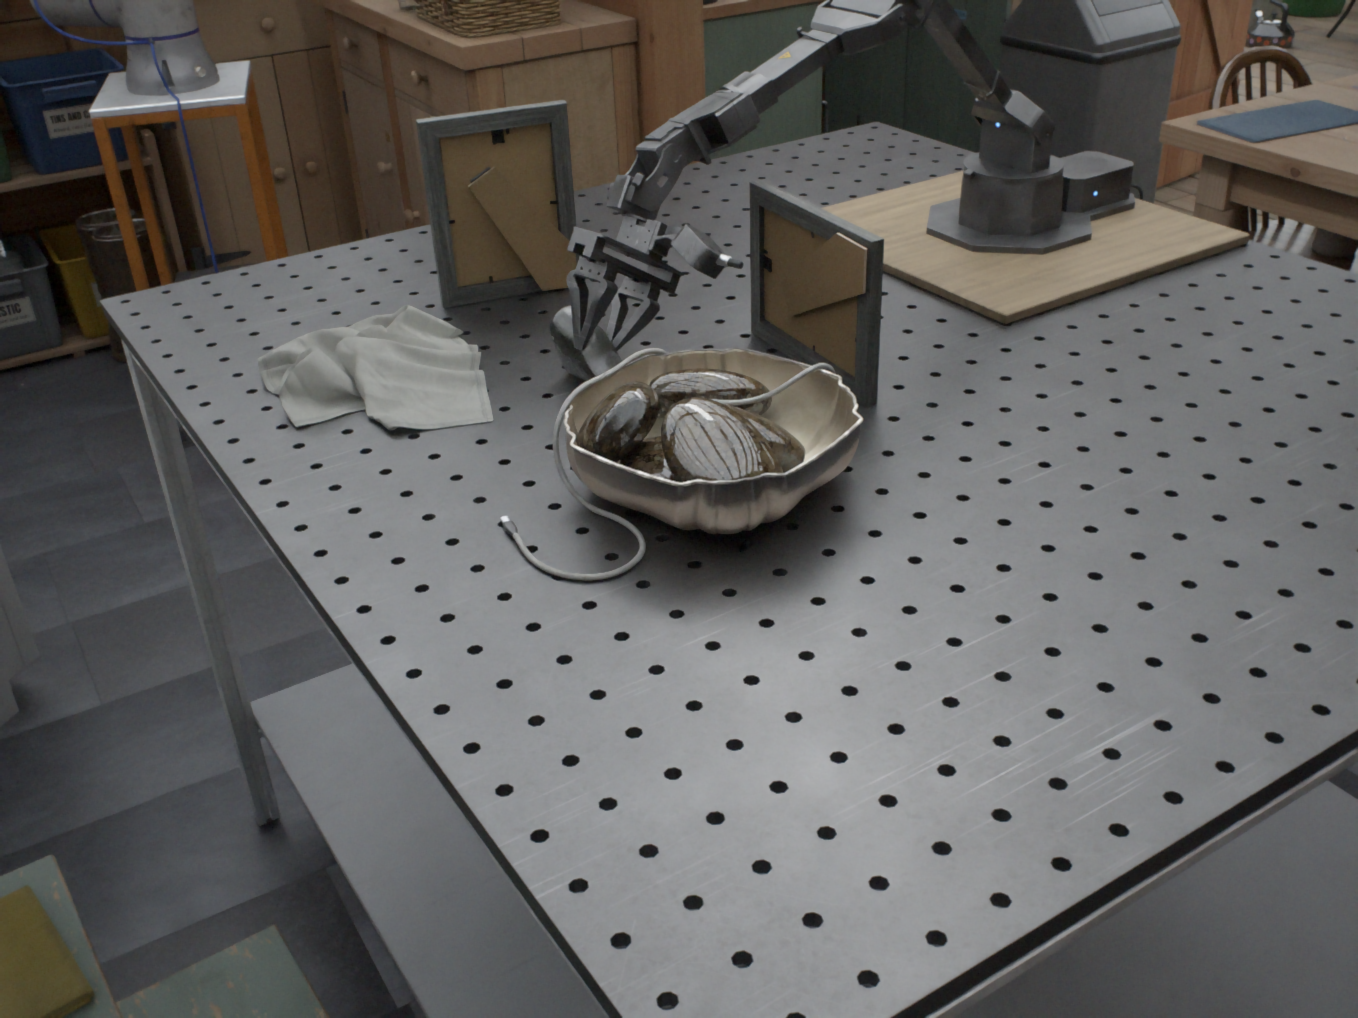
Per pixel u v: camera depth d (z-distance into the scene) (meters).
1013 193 1.644
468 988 1.553
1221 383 1.347
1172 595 1.039
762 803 0.861
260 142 3.260
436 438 1.313
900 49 4.447
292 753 1.919
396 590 1.088
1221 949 1.558
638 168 1.393
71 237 3.850
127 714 2.353
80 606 2.649
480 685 0.977
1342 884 1.634
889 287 1.599
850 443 1.148
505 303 1.604
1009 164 1.670
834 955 0.755
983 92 1.586
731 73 3.113
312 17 3.678
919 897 0.789
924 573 1.078
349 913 1.942
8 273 3.515
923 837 0.830
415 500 1.211
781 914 0.782
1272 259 1.627
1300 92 2.744
